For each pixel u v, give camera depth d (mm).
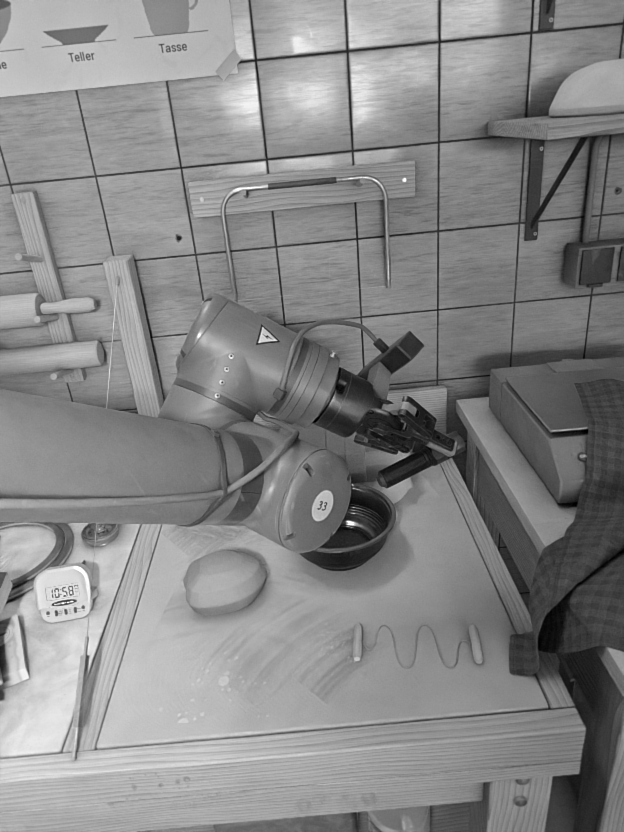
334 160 1072
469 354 1241
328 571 972
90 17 966
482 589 906
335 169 1060
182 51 990
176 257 1138
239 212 1087
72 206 1091
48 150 1050
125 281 1078
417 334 1219
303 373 669
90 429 410
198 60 996
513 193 1106
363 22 982
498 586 911
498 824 806
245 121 1040
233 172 1075
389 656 811
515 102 1041
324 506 564
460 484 1162
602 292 1194
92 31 974
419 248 1144
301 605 909
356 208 1110
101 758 717
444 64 1012
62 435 391
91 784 710
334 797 801
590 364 1139
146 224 1108
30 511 388
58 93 1012
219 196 1074
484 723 714
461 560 967
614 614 701
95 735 745
